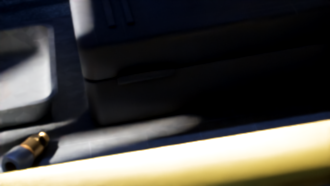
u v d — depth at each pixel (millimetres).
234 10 926
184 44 901
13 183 601
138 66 904
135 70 906
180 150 613
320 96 940
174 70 904
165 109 934
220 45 908
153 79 914
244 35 907
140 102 925
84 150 899
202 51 908
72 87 1027
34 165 885
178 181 602
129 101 922
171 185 602
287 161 605
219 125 911
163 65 908
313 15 908
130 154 617
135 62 902
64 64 1084
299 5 918
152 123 931
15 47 1127
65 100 1000
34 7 2062
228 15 916
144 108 929
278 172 606
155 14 941
